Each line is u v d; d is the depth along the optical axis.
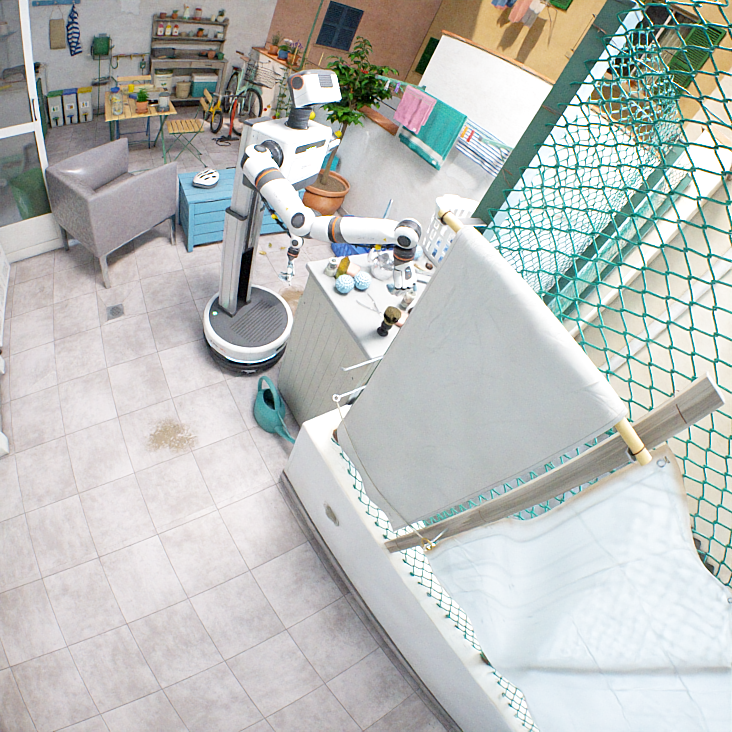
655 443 0.366
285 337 1.944
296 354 1.660
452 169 2.205
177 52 3.203
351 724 1.084
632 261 1.642
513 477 0.512
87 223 1.505
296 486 1.600
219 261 2.435
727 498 1.875
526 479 1.805
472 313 0.497
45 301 1.681
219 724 0.910
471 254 0.461
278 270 2.591
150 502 1.400
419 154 2.260
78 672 0.795
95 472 1.349
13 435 1.213
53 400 1.421
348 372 1.324
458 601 0.922
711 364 1.892
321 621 1.375
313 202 2.849
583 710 0.577
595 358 2.729
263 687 1.089
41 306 1.651
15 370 1.380
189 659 1.051
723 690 0.294
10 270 1.655
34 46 1.944
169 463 1.548
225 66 3.531
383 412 0.747
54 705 0.653
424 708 1.214
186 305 2.113
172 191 1.970
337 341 1.322
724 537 1.895
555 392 0.420
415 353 0.612
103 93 3.061
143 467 1.478
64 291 1.781
